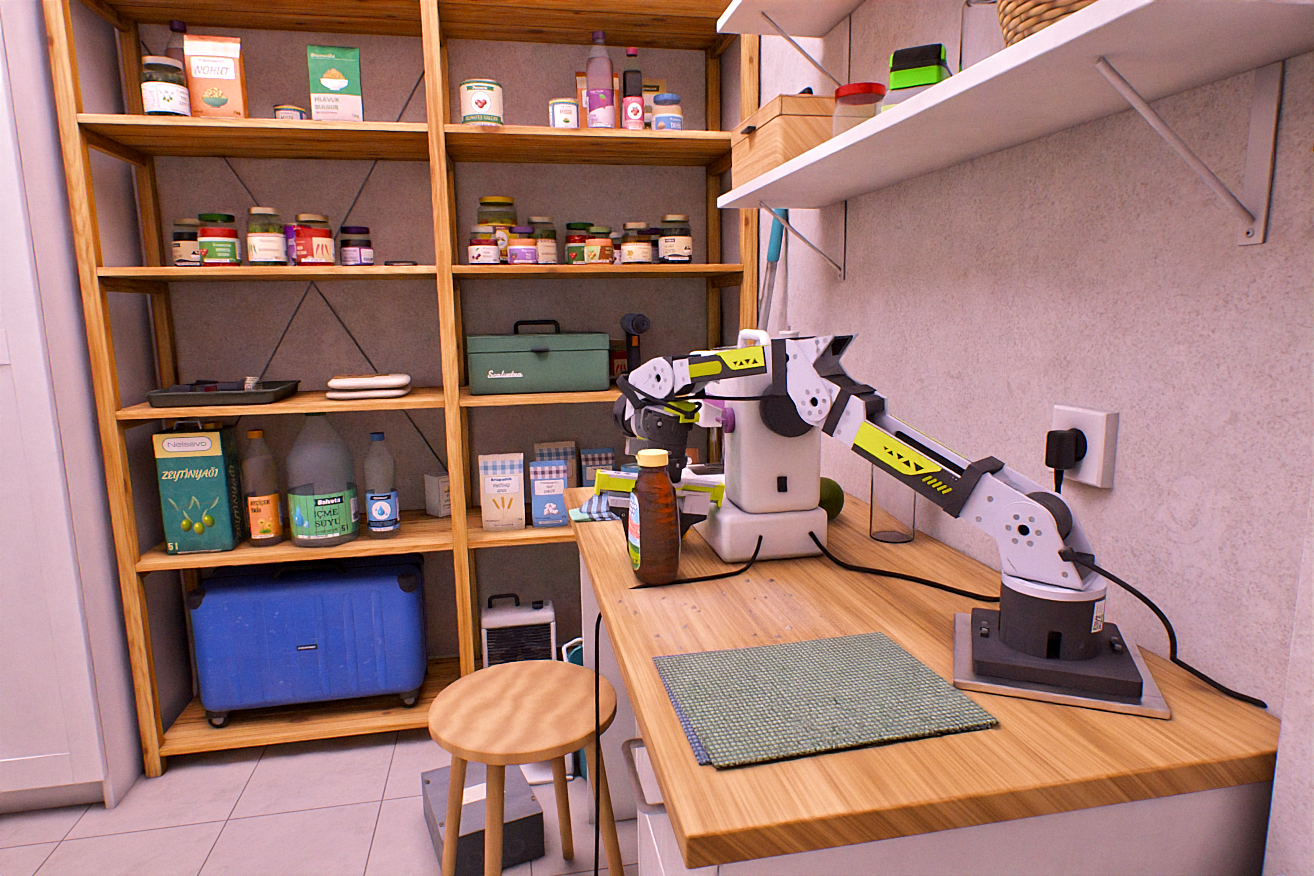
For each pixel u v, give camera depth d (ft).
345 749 6.631
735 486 3.735
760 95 6.371
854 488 4.982
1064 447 2.896
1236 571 2.381
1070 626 2.429
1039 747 2.117
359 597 6.535
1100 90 2.436
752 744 2.119
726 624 2.971
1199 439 2.486
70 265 5.627
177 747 6.282
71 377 5.571
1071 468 2.924
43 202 5.327
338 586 6.512
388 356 7.304
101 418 5.785
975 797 1.922
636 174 7.472
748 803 1.898
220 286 6.939
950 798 1.911
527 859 5.249
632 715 5.544
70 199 5.525
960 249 3.721
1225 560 2.415
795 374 3.011
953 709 2.290
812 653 2.673
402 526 6.951
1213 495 2.446
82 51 5.933
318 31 6.725
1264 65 2.202
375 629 6.594
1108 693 2.341
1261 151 2.225
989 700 2.372
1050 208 3.105
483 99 6.135
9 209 5.076
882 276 4.489
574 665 4.841
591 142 6.382
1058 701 2.341
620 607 3.157
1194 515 2.517
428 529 6.843
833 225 5.109
